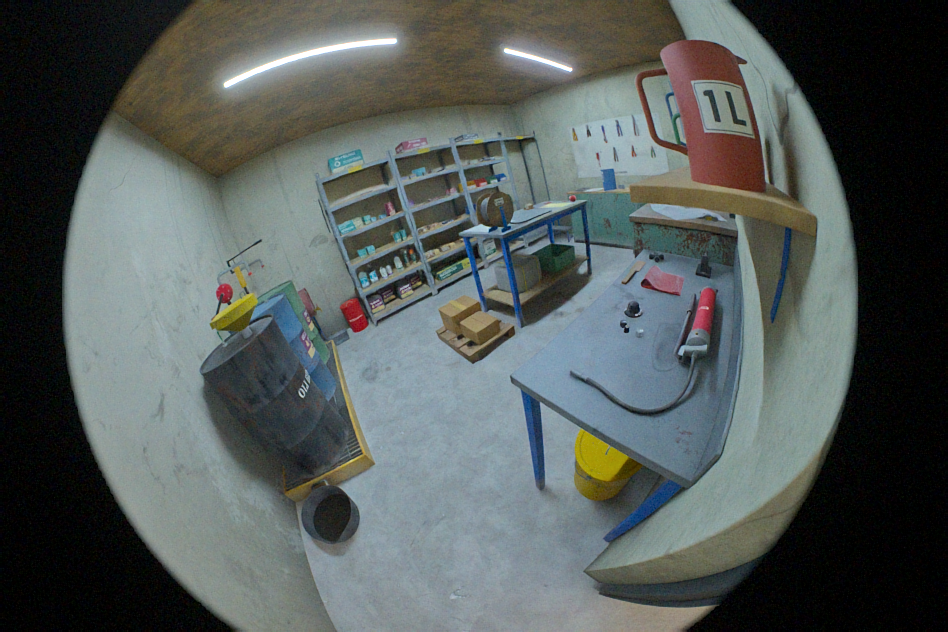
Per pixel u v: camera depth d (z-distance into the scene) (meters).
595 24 0.969
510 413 1.397
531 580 0.510
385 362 2.249
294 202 2.439
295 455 0.996
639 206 2.481
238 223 2.084
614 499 0.718
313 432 1.092
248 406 0.829
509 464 1.093
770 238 0.155
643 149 2.315
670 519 0.184
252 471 0.815
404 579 0.590
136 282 0.408
